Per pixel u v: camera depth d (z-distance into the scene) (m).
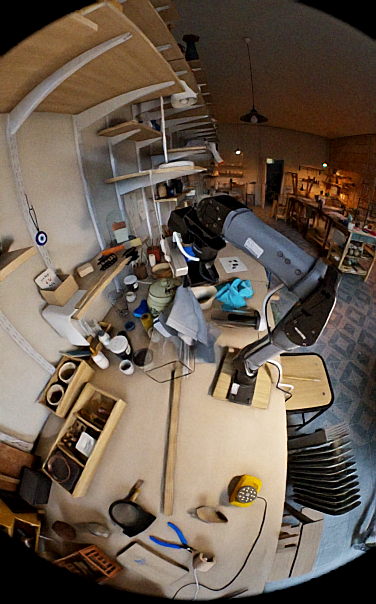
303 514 0.298
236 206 0.288
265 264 0.256
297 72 0.980
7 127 0.141
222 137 5.093
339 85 0.859
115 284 0.905
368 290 2.087
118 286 0.923
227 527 0.174
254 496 0.227
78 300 0.463
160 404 0.494
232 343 0.674
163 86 0.309
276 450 0.349
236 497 0.238
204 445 0.388
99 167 0.625
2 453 0.144
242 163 5.671
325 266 0.219
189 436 0.411
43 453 0.282
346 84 0.739
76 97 0.236
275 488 0.254
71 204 0.530
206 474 0.316
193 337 0.523
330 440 0.474
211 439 0.401
